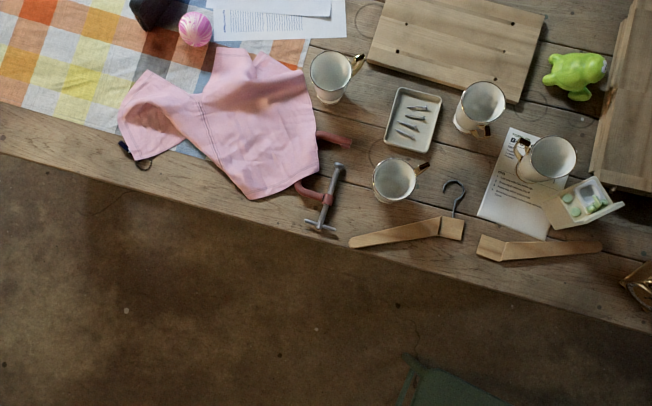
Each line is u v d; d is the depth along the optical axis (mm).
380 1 1285
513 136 1237
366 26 1273
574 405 1949
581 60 1191
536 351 1973
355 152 1233
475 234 1207
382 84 1254
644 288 1107
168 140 1233
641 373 1964
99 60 1261
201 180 1224
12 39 1266
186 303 1996
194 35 1204
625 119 1186
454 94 1251
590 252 1190
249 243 2025
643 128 1183
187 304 1995
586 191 1133
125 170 1227
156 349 1974
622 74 1199
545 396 1953
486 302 1996
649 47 1207
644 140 1180
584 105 1246
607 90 1241
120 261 2017
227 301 1996
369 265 2014
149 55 1262
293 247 2023
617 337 1980
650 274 1118
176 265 2014
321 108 1247
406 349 1973
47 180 2058
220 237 2028
